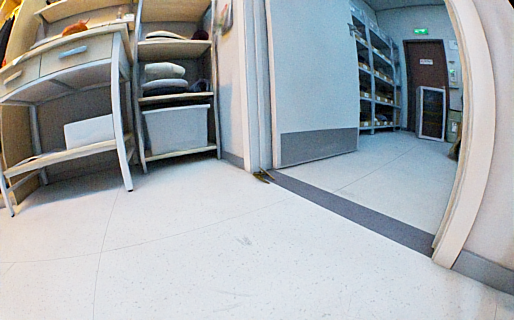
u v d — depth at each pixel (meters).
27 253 0.225
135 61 0.850
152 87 0.963
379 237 0.410
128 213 0.587
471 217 0.184
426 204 0.507
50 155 0.543
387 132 2.775
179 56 1.236
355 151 1.390
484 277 0.111
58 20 0.553
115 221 0.527
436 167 0.883
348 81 1.178
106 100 1.077
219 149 1.285
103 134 0.727
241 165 1.075
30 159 0.459
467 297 0.118
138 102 0.979
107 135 0.740
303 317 0.240
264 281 0.332
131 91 1.172
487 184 0.154
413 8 1.931
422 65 2.424
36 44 0.439
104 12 0.810
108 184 0.880
